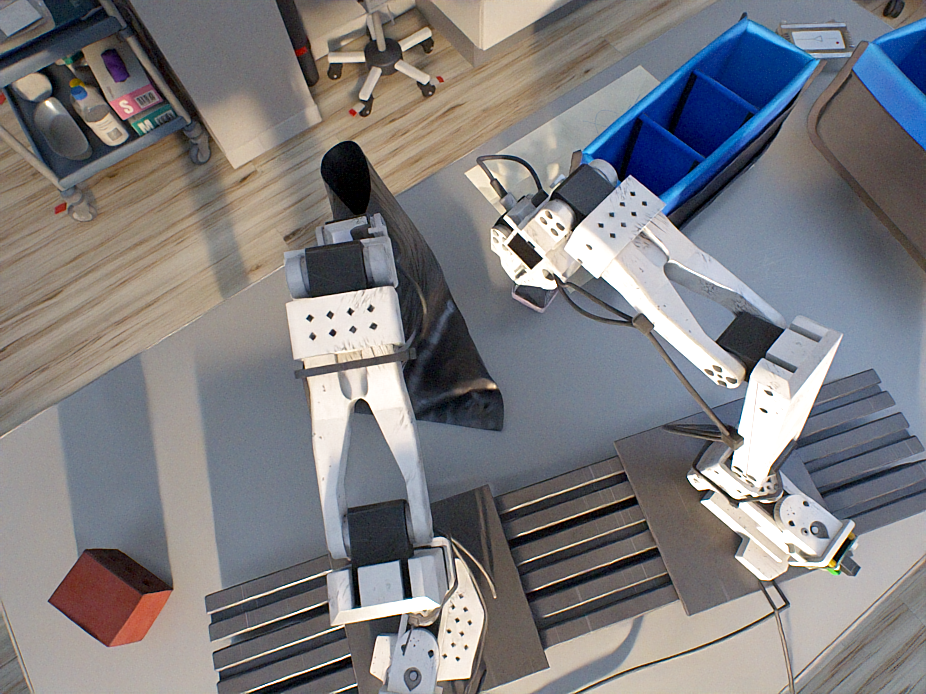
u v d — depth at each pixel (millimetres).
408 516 280
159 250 1679
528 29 1906
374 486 575
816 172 693
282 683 513
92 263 1671
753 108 581
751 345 321
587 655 513
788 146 709
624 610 489
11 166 1815
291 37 1709
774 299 634
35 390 1531
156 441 600
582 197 338
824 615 517
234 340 640
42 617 541
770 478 447
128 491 582
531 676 508
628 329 627
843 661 1230
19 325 1605
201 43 1411
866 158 647
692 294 640
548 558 513
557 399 601
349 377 283
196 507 574
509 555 503
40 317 1611
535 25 1911
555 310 639
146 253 1677
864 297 630
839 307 627
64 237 1708
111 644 485
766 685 499
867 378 556
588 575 537
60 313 1614
